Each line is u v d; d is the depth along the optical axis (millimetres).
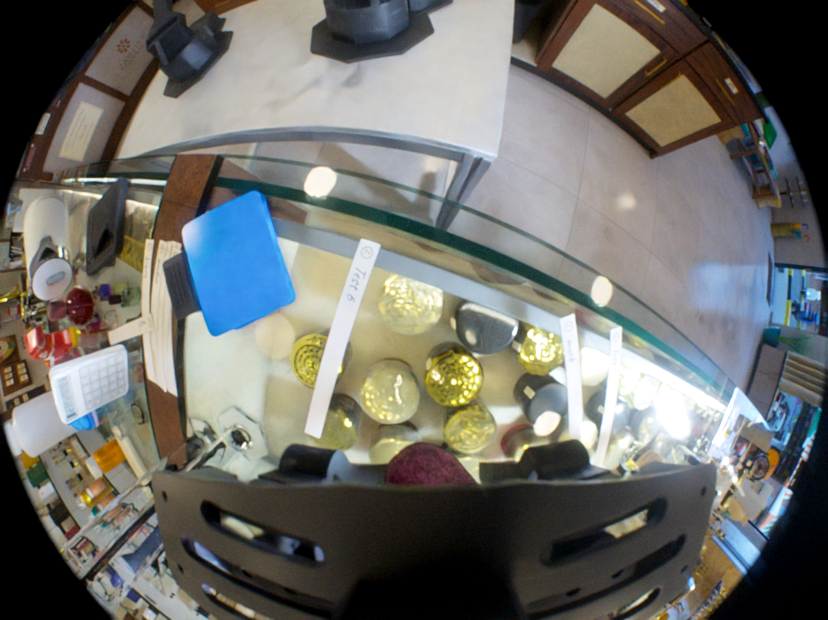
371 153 928
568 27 390
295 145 918
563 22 405
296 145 918
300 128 268
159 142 251
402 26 210
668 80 308
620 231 949
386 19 182
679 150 807
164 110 236
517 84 837
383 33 209
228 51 218
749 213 778
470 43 229
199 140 268
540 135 888
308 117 259
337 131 276
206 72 223
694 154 789
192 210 148
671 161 837
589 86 662
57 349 126
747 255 872
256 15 196
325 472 69
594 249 972
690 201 873
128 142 241
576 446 67
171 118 242
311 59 237
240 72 234
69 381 80
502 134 898
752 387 998
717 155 736
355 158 932
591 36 373
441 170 938
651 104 504
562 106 846
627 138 846
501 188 944
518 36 617
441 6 205
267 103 252
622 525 381
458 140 265
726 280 941
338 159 933
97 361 123
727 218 846
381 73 246
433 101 255
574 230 962
